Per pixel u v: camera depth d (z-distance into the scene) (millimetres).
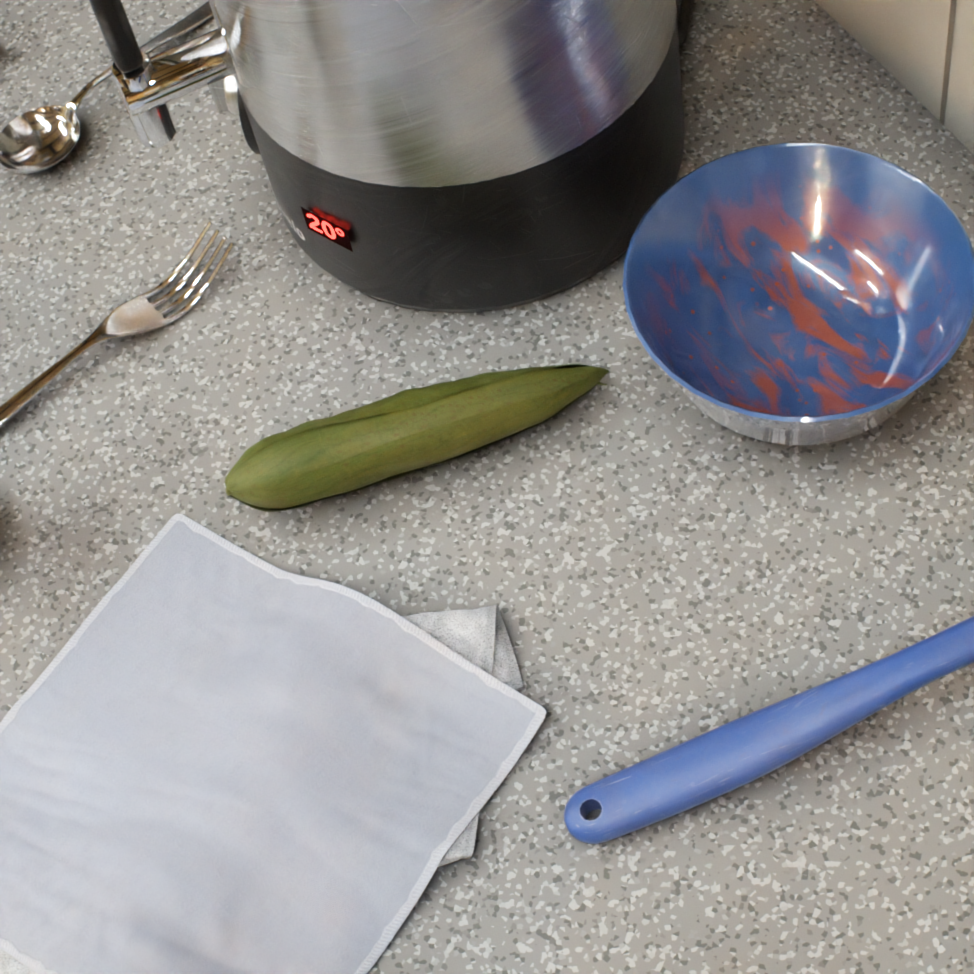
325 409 841
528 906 702
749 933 684
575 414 821
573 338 844
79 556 816
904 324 806
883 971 669
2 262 918
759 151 809
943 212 779
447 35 702
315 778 723
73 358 863
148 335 879
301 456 781
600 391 826
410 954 698
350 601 761
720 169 810
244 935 695
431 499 807
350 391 844
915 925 677
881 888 686
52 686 780
